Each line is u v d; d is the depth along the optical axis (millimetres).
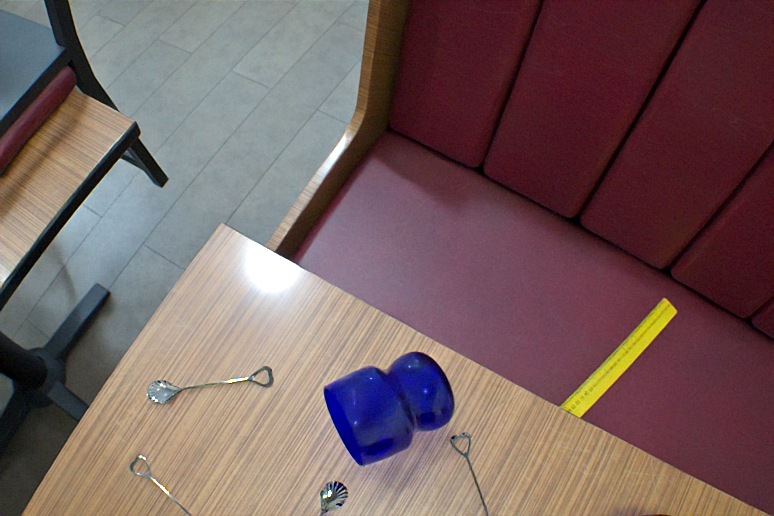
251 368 617
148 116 1647
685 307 974
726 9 593
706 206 825
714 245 869
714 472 857
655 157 815
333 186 1031
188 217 1521
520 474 587
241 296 648
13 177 694
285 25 1814
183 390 602
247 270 661
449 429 603
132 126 736
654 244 940
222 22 1812
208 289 649
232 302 645
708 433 884
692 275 941
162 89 1689
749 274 868
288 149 1620
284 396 607
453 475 584
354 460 585
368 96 956
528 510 572
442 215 1017
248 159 1601
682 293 985
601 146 855
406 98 983
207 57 1746
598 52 739
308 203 961
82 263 1452
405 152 1065
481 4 775
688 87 703
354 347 633
